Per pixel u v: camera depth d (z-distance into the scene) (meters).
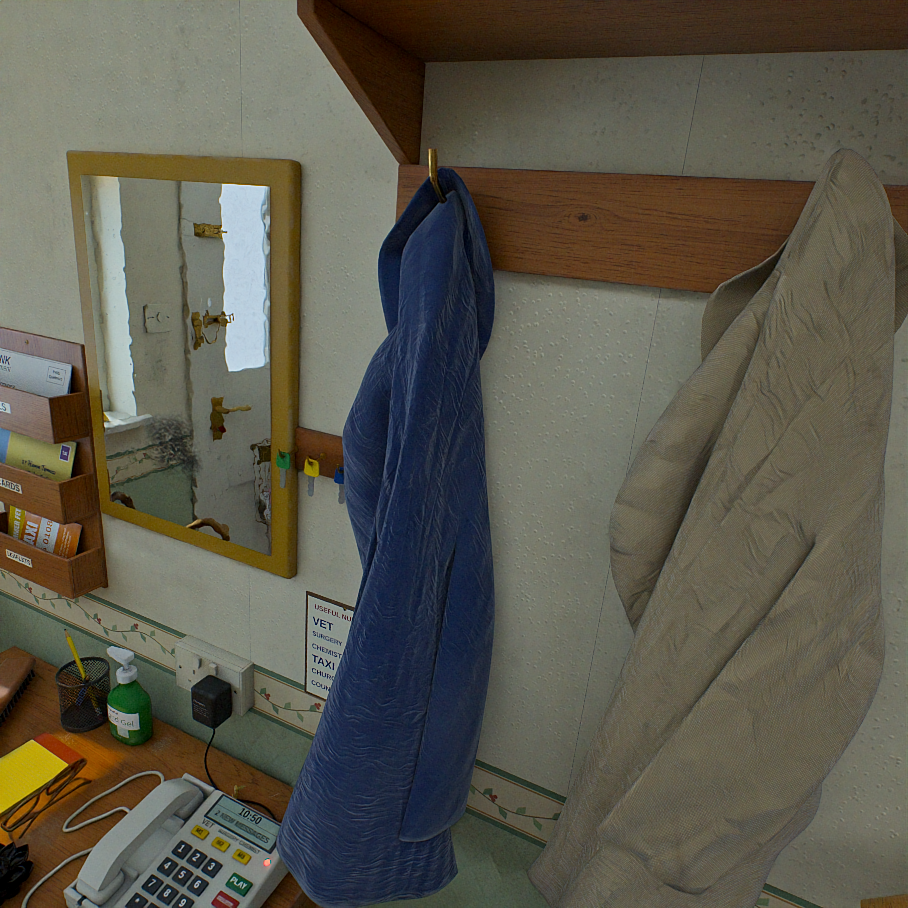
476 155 0.659
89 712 1.081
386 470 0.691
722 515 0.530
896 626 0.603
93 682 1.070
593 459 0.688
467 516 0.711
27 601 1.257
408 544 0.667
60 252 0.964
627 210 0.594
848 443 0.491
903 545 0.583
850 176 0.450
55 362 1.018
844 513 0.505
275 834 0.871
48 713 1.120
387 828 0.724
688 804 0.577
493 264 0.662
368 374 0.720
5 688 1.113
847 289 0.464
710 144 0.568
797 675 0.529
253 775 1.034
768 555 0.526
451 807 0.764
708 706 0.555
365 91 0.575
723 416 0.531
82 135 0.885
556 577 0.744
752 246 0.558
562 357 0.675
